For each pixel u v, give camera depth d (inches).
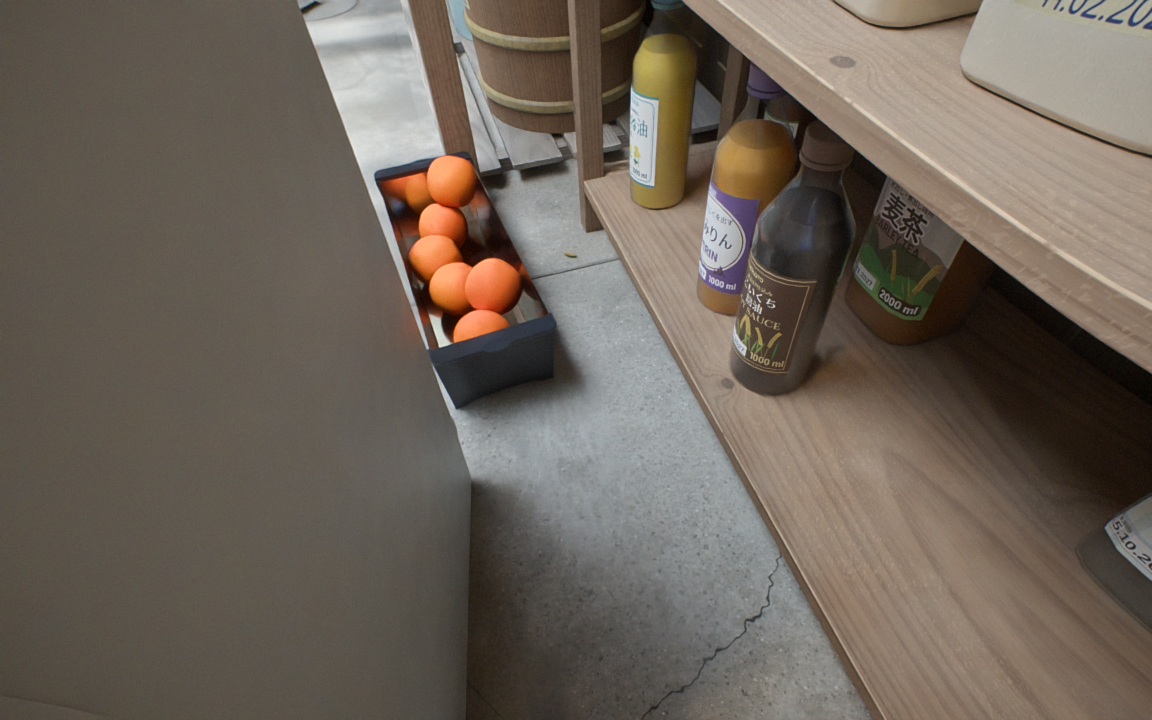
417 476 18.19
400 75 56.86
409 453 17.57
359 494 13.21
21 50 6.34
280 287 10.58
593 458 28.08
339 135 14.83
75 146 6.58
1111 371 25.36
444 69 35.11
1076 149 10.77
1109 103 10.51
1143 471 22.40
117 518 6.43
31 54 6.42
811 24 15.07
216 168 9.04
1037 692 18.06
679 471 27.42
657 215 34.02
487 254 38.46
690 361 26.62
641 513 26.14
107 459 6.37
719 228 25.22
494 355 28.49
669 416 29.47
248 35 10.74
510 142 44.86
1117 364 25.11
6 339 5.57
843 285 29.39
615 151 46.32
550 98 43.40
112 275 6.72
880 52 13.82
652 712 21.28
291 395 10.50
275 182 10.93
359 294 14.74
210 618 7.73
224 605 8.02
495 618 23.58
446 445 22.91
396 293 18.20
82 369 6.20
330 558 11.38
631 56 44.38
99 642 6.20
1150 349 8.45
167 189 7.84
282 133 11.52
